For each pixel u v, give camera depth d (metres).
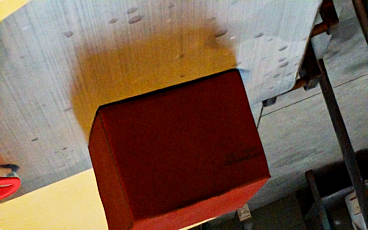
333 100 2.925
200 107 0.437
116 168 0.417
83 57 0.364
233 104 0.442
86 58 0.366
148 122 0.427
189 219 0.450
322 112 4.756
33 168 0.471
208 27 0.387
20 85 0.365
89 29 0.342
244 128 0.440
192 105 0.436
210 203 0.436
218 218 6.419
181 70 0.423
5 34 0.318
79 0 0.317
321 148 5.594
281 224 6.647
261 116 4.358
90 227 0.831
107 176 0.437
